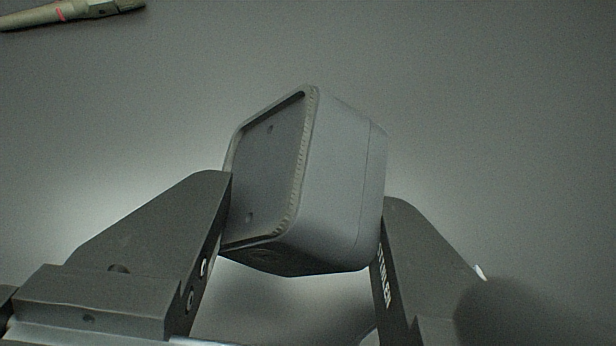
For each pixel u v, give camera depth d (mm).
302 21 425
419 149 408
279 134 170
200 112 384
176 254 124
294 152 147
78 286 99
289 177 143
